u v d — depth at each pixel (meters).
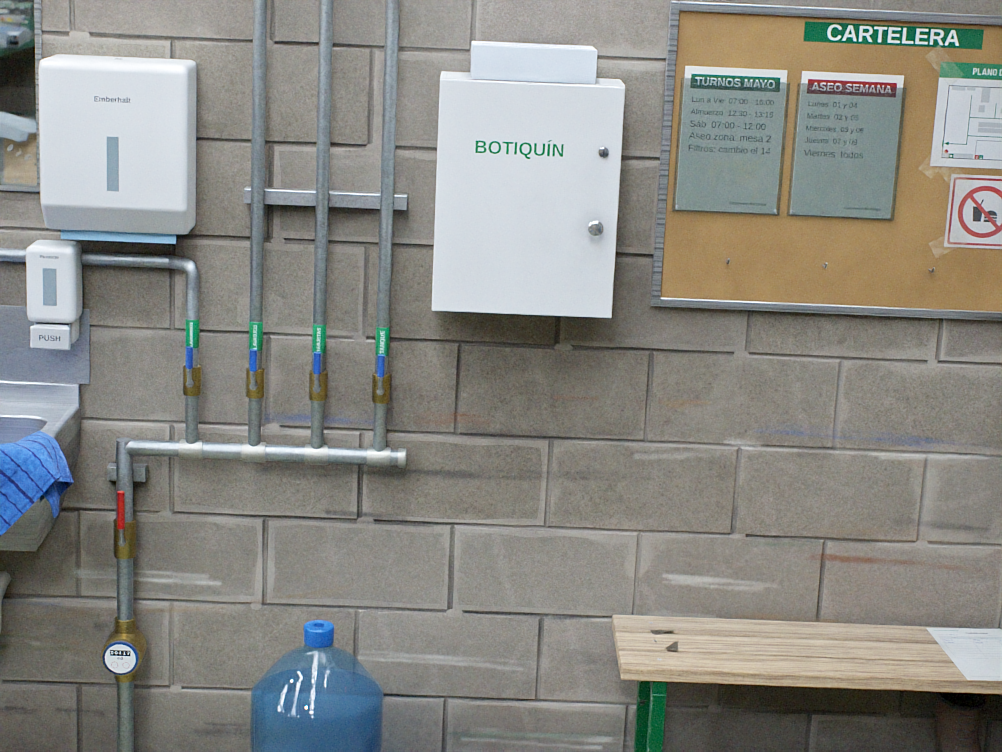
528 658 4.067
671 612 4.047
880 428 3.952
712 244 3.835
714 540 4.006
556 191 3.655
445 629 4.049
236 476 3.959
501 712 4.097
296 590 4.026
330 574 4.018
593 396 3.924
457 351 3.899
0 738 4.100
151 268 3.848
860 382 3.927
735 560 4.017
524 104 3.613
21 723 4.092
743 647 3.871
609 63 3.757
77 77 3.621
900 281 3.859
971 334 3.901
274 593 4.028
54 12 3.719
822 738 4.123
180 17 3.724
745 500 3.984
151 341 3.886
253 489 3.966
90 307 3.867
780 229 3.829
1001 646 3.940
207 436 3.936
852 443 3.960
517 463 3.960
